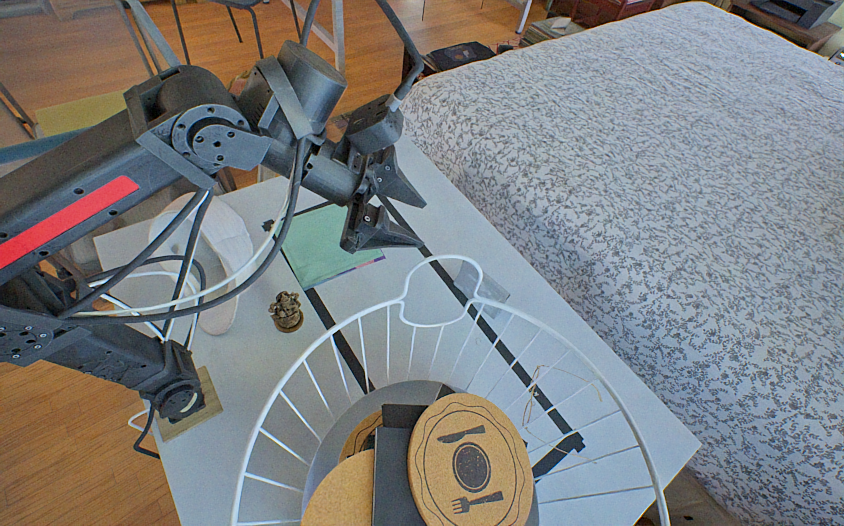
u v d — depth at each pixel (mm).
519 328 821
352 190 397
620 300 964
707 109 1411
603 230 997
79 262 1418
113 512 1179
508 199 1143
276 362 719
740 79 1596
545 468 669
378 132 342
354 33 3058
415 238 432
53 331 371
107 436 1291
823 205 1163
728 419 862
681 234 1022
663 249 981
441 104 1265
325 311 790
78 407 1330
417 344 773
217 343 726
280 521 445
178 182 1389
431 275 872
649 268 944
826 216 1138
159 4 2958
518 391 742
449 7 3546
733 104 1462
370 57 2879
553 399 741
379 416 634
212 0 2028
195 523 569
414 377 733
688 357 886
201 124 296
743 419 839
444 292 850
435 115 1278
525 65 1450
